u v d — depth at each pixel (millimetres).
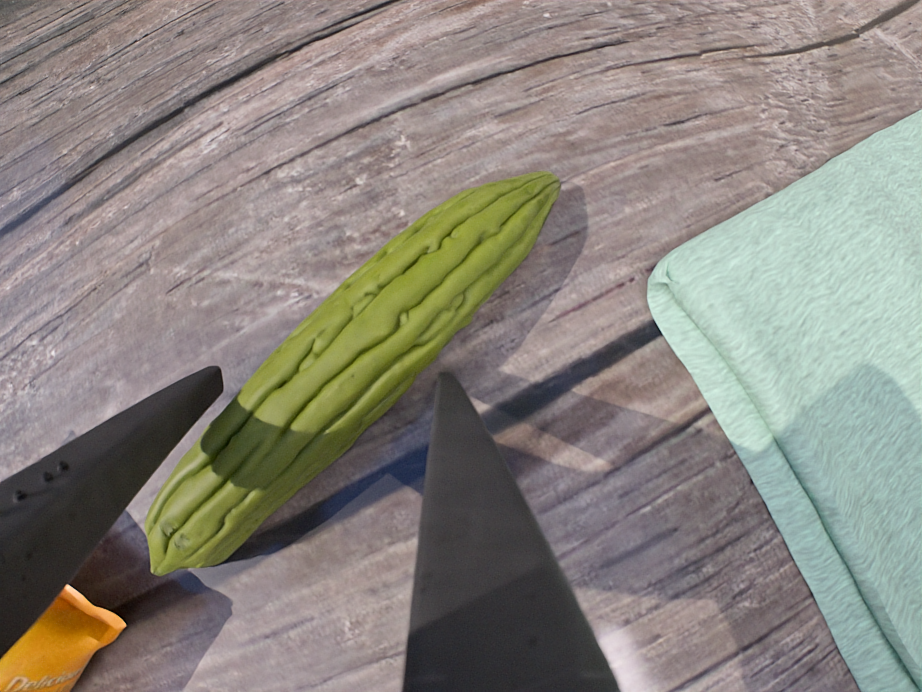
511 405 175
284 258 194
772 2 230
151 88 228
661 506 163
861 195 169
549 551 82
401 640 155
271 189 203
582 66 215
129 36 245
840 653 144
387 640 155
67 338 190
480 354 180
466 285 155
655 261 187
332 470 171
